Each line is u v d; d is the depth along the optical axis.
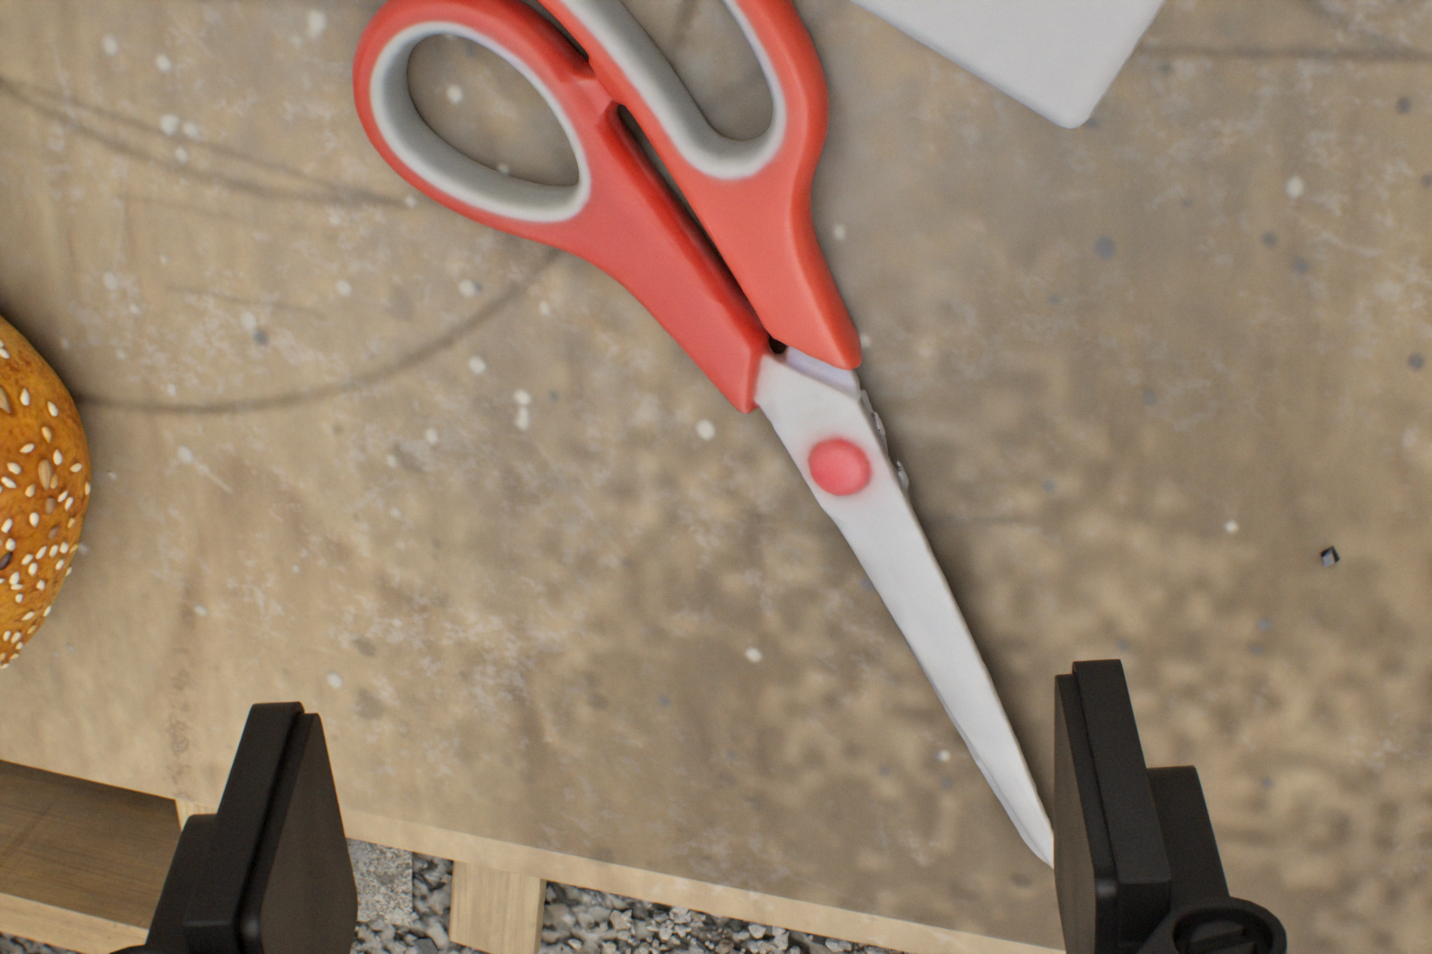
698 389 0.400
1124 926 0.216
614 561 0.425
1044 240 0.365
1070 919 0.243
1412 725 0.391
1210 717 0.403
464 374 0.413
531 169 0.387
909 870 0.443
